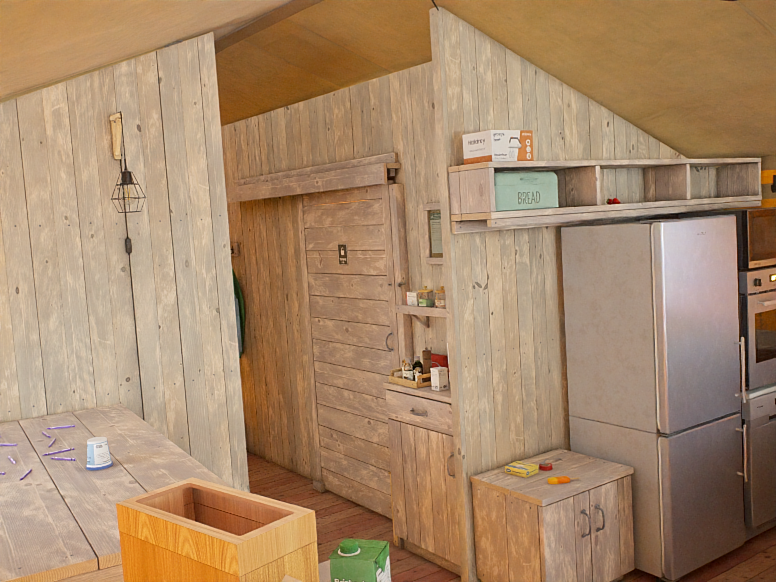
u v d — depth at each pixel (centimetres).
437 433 394.8
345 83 485.9
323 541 453.0
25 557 178.0
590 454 400.7
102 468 241.5
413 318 448.1
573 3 333.7
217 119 364.8
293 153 537.7
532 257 397.3
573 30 354.8
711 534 384.6
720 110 408.3
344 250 487.8
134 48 298.8
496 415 386.8
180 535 103.2
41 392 324.8
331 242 499.6
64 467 246.2
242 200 579.3
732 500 394.2
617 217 429.0
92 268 334.9
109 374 340.4
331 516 490.8
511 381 391.8
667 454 363.6
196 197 360.3
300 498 526.5
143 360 348.8
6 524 199.6
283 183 527.8
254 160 584.4
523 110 390.3
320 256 512.1
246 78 511.7
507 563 363.2
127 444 268.9
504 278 386.8
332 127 495.6
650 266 361.2
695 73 373.4
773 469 416.3
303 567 103.8
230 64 494.9
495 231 382.3
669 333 360.0
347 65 456.5
